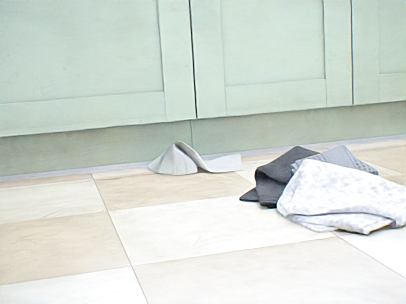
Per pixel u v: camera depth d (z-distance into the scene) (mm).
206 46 1436
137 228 1003
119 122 1412
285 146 1595
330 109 1611
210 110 1462
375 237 891
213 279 770
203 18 1424
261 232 944
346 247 857
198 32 1426
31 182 1401
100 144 1473
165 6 1398
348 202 966
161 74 1427
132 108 1414
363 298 690
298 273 773
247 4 1453
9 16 1325
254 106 1488
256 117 1562
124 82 1409
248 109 1485
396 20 1557
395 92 1578
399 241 868
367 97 1560
